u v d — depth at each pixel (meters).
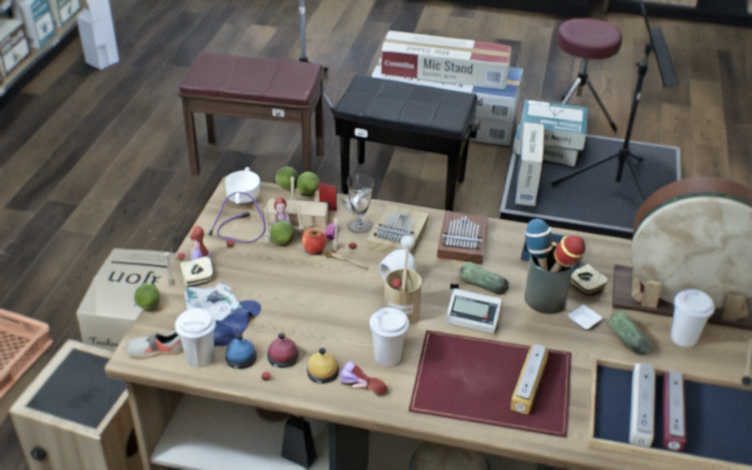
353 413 2.242
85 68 5.166
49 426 2.658
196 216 4.163
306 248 2.670
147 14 5.695
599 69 5.288
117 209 4.190
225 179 2.972
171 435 2.673
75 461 2.728
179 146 4.591
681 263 2.446
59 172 4.400
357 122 4.020
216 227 2.782
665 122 4.865
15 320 3.632
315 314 2.504
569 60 5.363
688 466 2.143
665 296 2.524
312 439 2.573
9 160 4.466
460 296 2.491
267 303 2.532
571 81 5.176
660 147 4.537
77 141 4.605
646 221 2.402
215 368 2.345
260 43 5.438
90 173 4.399
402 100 4.086
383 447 2.956
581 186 4.271
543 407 2.265
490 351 2.406
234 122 4.772
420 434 2.215
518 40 5.540
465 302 2.482
